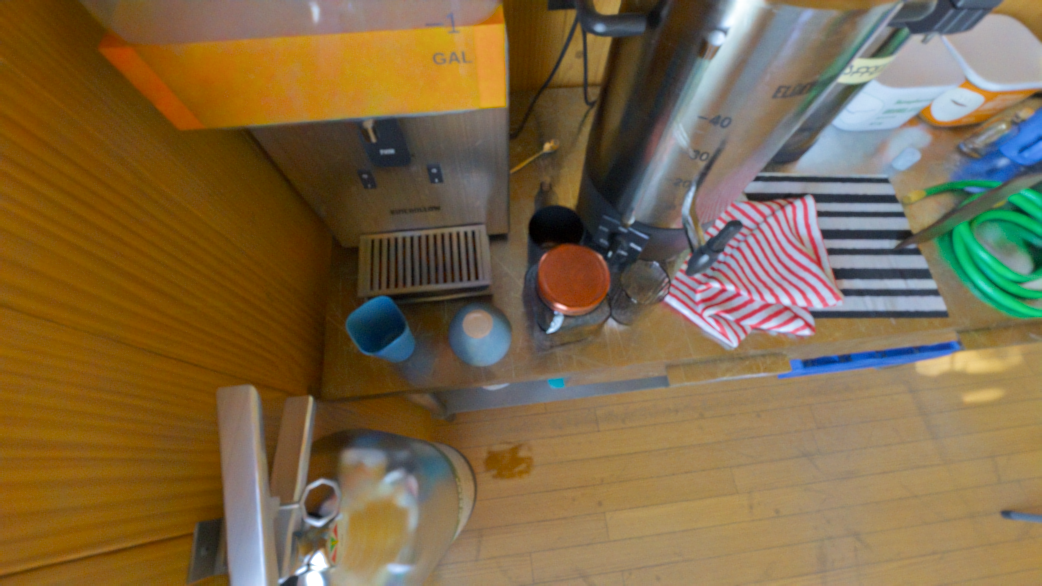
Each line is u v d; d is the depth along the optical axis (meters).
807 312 0.599
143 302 0.303
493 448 1.365
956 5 0.413
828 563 1.257
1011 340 0.652
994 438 1.413
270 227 0.492
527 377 0.568
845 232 0.665
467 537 1.263
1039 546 1.286
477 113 0.407
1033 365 1.519
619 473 1.344
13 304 0.220
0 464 0.207
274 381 0.467
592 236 0.652
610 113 0.430
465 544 1.256
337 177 0.469
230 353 0.396
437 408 1.052
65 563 0.233
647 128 0.393
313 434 0.547
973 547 1.281
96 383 0.262
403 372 0.561
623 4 0.358
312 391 0.557
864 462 1.373
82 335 0.256
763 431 1.405
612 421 1.407
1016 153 0.723
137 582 0.275
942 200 0.696
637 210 0.496
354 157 0.443
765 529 1.289
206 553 0.333
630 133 0.414
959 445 1.401
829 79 0.322
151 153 0.324
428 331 0.585
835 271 0.636
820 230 0.665
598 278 0.465
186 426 0.332
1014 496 1.342
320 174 0.461
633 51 0.356
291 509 0.274
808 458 1.375
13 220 0.224
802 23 0.269
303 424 0.304
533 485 1.324
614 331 0.591
